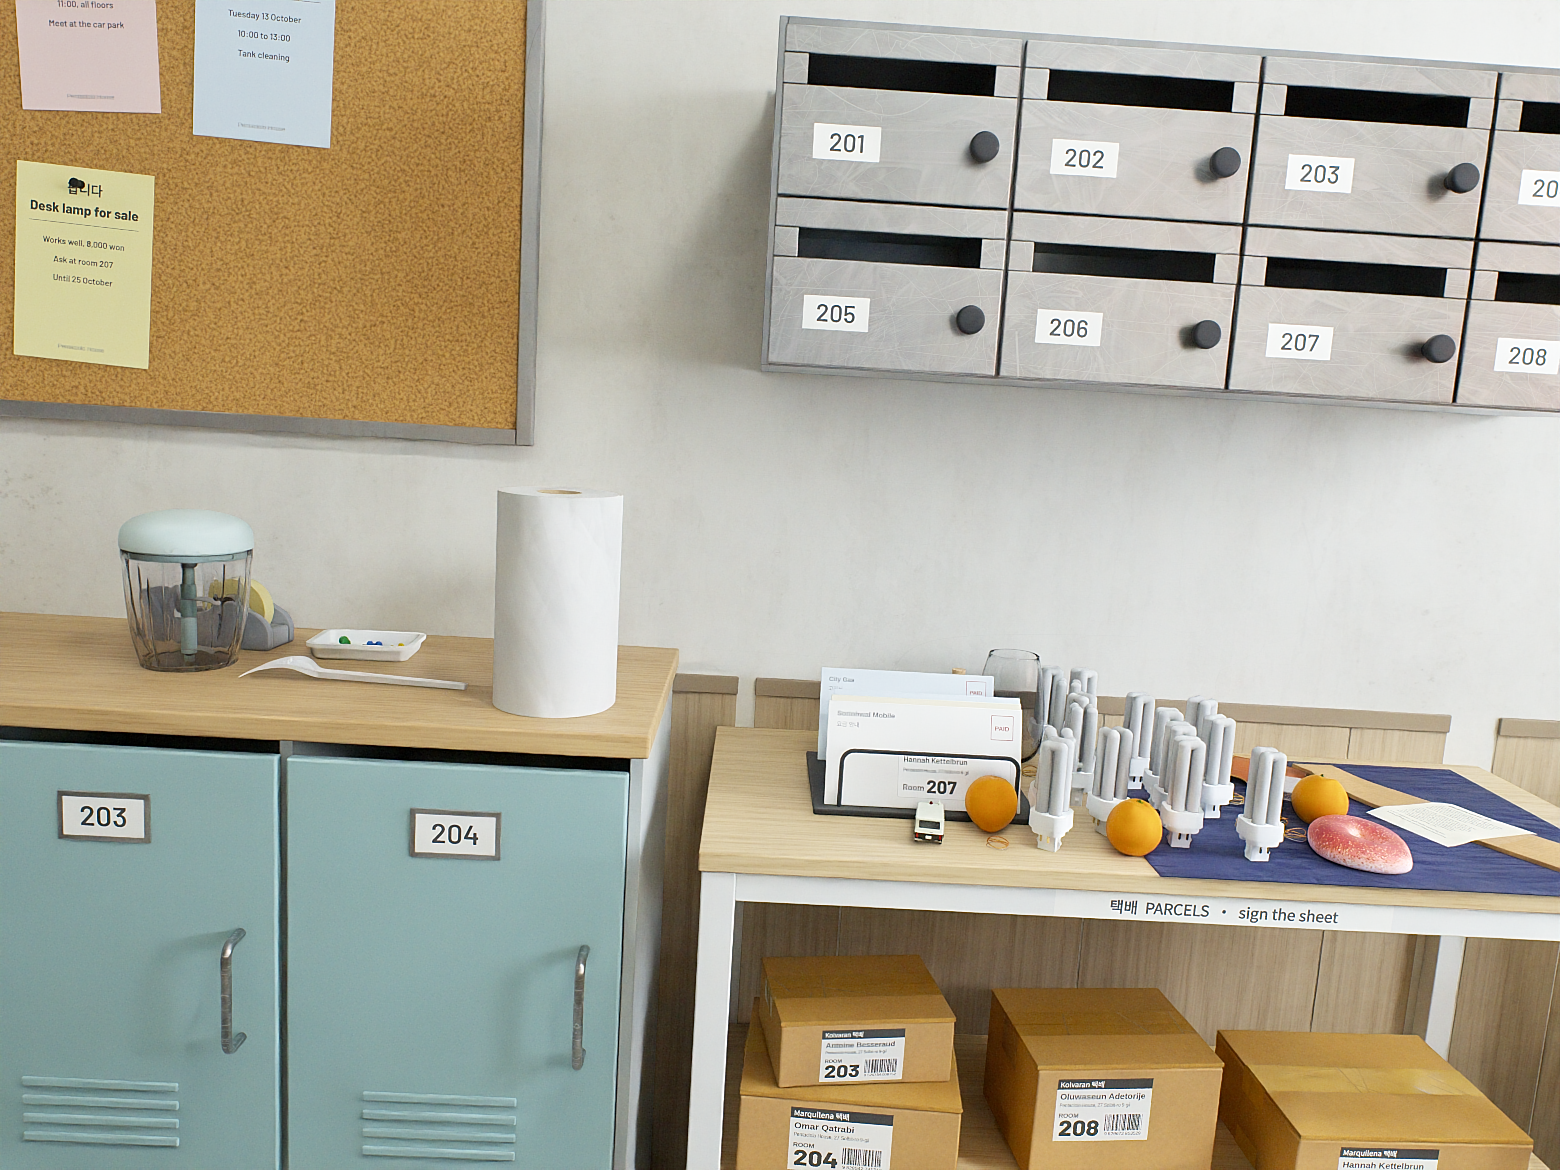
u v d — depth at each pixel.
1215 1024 1.486
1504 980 1.484
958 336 1.091
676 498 1.379
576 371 1.356
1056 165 1.070
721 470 1.375
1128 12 1.308
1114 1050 1.217
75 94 1.287
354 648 1.237
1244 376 1.101
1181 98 1.222
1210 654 1.417
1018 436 1.375
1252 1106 1.258
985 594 1.402
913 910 1.457
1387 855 1.058
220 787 1.040
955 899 1.037
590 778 1.044
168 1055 1.076
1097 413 1.373
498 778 1.043
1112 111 1.064
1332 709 1.424
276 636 1.277
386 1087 1.085
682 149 1.321
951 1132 1.154
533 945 1.067
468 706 1.096
